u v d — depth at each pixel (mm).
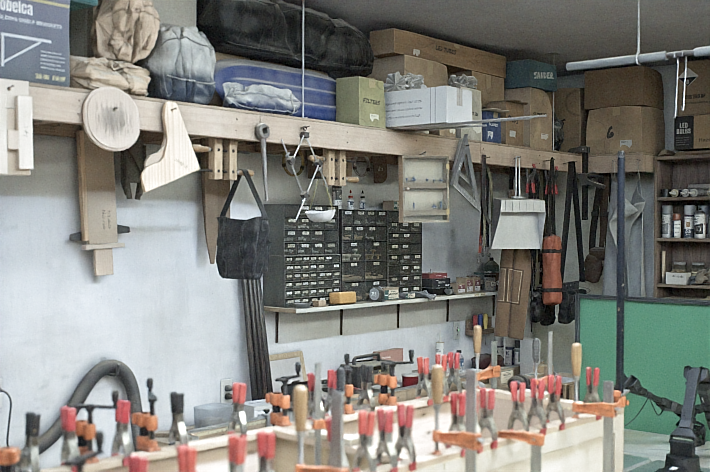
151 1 3502
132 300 4166
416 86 4597
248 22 4022
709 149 5824
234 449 2096
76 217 3949
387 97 4547
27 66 3110
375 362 5198
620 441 3241
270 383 4642
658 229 5951
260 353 4607
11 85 3034
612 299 4768
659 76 6076
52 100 3170
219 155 3808
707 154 5724
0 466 2200
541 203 5354
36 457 2334
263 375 4598
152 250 4246
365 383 3210
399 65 4889
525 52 5729
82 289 3974
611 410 2974
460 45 5264
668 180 6065
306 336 5006
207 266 4489
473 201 4997
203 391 4476
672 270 5927
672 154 5969
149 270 4235
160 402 4285
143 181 3405
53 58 3183
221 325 4558
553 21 4870
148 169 3423
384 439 2419
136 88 3428
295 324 4943
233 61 4095
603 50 5651
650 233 6216
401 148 4607
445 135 4899
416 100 4438
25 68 3105
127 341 4148
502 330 5609
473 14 4721
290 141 4029
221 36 3960
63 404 3908
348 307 4859
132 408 4059
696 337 4500
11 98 3034
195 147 3722
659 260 5967
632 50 5645
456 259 6047
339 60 4495
